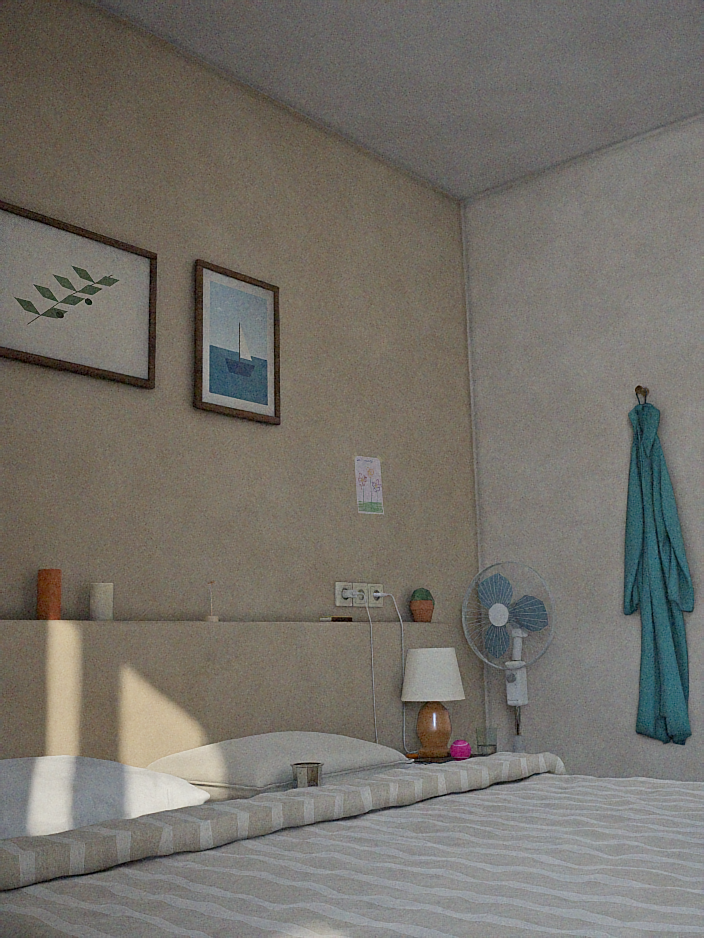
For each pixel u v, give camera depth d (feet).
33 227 8.809
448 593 12.915
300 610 10.815
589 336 12.843
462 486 13.494
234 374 10.450
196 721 9.037
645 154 12.605
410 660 10.931
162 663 8.841
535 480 13.124
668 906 4.060
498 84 11.429
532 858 5.006
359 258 12.467
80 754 8.086
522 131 12.510
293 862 5.066
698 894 4.159
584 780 7.723
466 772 7.384
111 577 9.030
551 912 4.025
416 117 12.121
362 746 8.403
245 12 9.993
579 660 12.396
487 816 6.351
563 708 12.460
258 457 10.654
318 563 11.134
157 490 9.566
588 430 12.695
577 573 12.559
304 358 11.429
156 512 9.521
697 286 11.945
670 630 11.473
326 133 12.313
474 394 13.935
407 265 13.235
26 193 8.892
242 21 10.139
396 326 12.858
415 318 13.204
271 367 10.887
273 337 10.973
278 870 4.887
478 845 5.460
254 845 5.603
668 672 11.387
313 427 11.383
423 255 13.554
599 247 12.895
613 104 11.902
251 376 10.636
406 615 12.194
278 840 5.750
